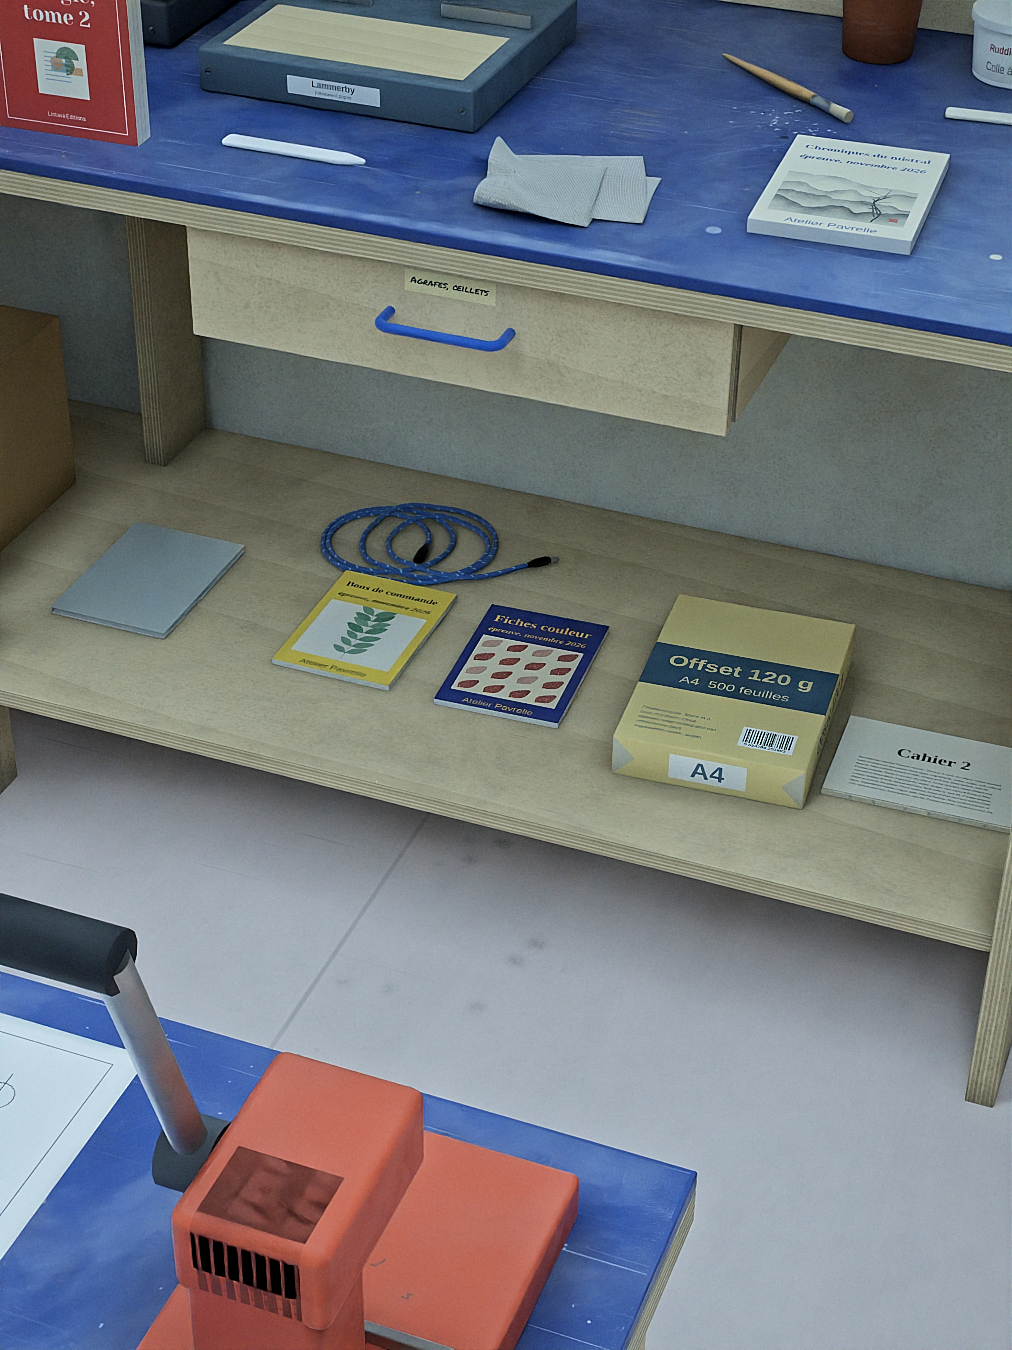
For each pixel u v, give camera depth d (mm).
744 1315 2241
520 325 2150
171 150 2257
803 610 2854
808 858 2461
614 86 2414
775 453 2941
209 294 2258
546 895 2747
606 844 2484
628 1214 1153
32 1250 1130
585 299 2111
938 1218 2345
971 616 2848
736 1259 2297
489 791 2549
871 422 2870
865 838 2490
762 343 2190
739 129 2322
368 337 2218
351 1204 945
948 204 2176
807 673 2651
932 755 2606
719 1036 2555
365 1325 1047
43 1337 1087
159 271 2987
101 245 3148
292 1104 990
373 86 2313
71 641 2777
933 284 2034
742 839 2486
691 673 2648
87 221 3135
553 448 3058
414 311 2184
